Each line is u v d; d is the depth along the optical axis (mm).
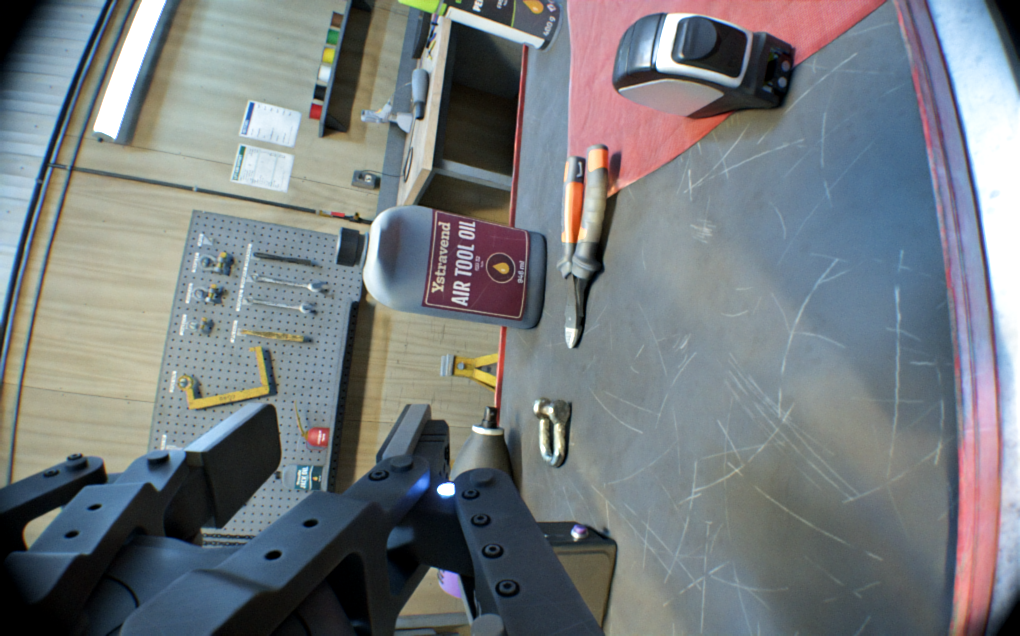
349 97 2729
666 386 355
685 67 275
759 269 292
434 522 100
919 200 208
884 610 193
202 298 2210
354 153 2691
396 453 116
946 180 199
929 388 194
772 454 265
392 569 103
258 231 2399
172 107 2349
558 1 668
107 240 2152
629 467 380
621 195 448
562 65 621
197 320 2191
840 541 219
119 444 2050
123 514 78
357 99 2745
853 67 245
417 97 2205
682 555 314
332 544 74
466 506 93
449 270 527
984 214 207
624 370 405
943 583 173
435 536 101
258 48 2565
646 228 405
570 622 64
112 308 2122
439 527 100
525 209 668
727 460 293
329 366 2434
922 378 198
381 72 2827
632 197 431
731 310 309
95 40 2224
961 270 191
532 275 566
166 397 2128
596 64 530
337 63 2659
